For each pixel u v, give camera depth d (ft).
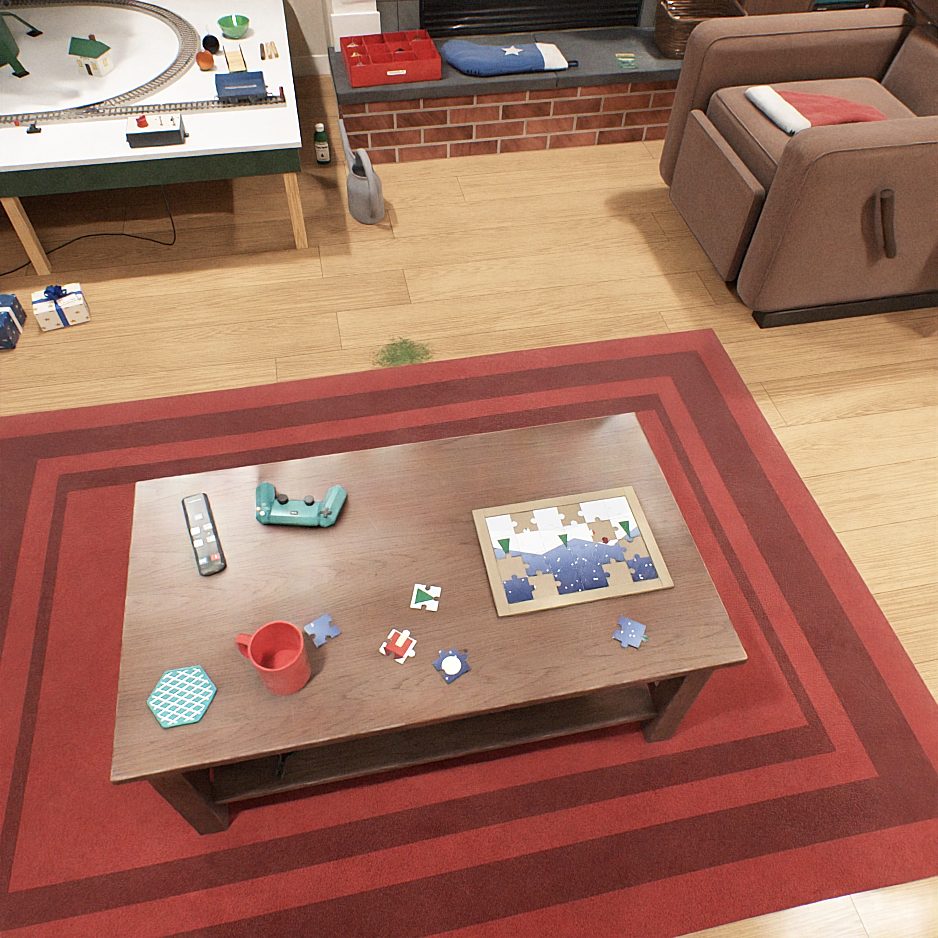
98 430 6.882
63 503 6.376
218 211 9.104
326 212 9.140
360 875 4.684
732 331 7.953
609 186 9.631
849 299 7.817
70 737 5.168
